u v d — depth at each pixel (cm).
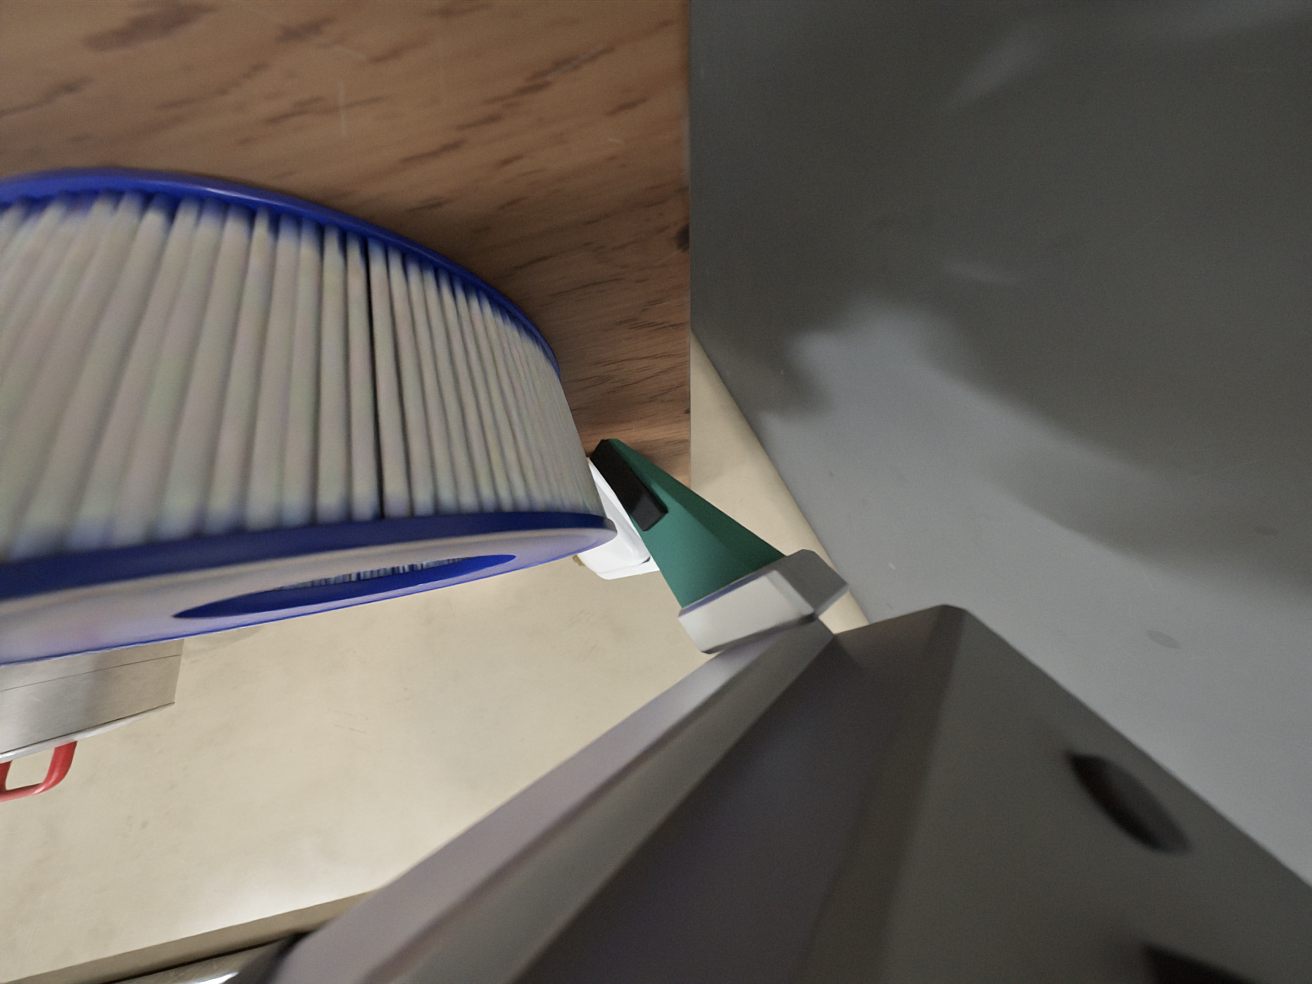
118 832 37.4
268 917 33.5
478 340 6.3
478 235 6.4
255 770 38.5
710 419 50.4
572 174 5.8
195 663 43.8
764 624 5.2
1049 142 10.3
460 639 41.8
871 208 16.8
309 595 7.7
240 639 44.4
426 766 37.1
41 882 36.3
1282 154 7.3
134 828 37.4
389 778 37.0
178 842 36.5
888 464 23.6
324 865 34.6
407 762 37.4
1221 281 8.6
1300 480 8.7
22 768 40.9
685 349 11.7
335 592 8.2
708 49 23.4
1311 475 8.5
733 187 27.5
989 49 10.7
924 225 14.8
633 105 5.2
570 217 6.5
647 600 41.5
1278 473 8.9
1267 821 12.1
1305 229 7.4
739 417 50.1
